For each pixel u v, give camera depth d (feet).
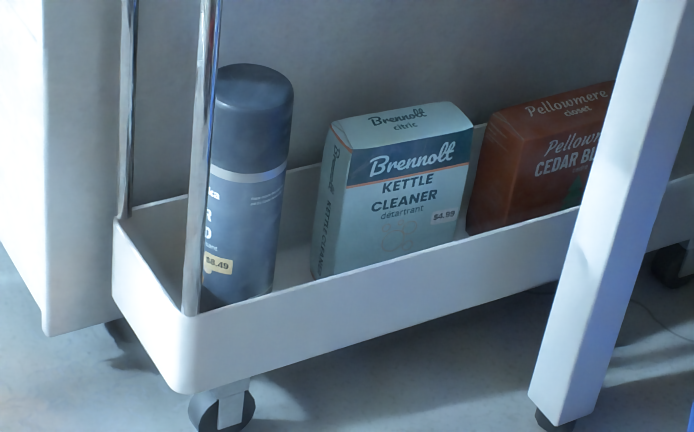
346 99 2.916
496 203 3.004
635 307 3.312
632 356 3.169
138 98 2.628
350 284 2.682
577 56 3.224
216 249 2.615
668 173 2.546
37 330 2.997
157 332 2.622
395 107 3.008
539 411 2.943
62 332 2.888
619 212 2.547
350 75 2.881
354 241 2.811
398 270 2.734
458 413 2.953
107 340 2.999
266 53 2.726
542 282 3.021
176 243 2.855
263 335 2.637
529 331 3.194
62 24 2.443
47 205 2.669
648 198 2.561
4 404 2.814
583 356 2.775
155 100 2.652
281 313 2.626
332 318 2.715
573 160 3.005
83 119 2.590
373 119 2.750
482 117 3.177
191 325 2.521
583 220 2.644
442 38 2.957
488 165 2.993
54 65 2.485
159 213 2.781
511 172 2.930
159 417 2.837
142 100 2.635
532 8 3.048
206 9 2.122
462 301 2.908
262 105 2.431
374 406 2.939
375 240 2.838
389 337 3.118
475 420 2.943
